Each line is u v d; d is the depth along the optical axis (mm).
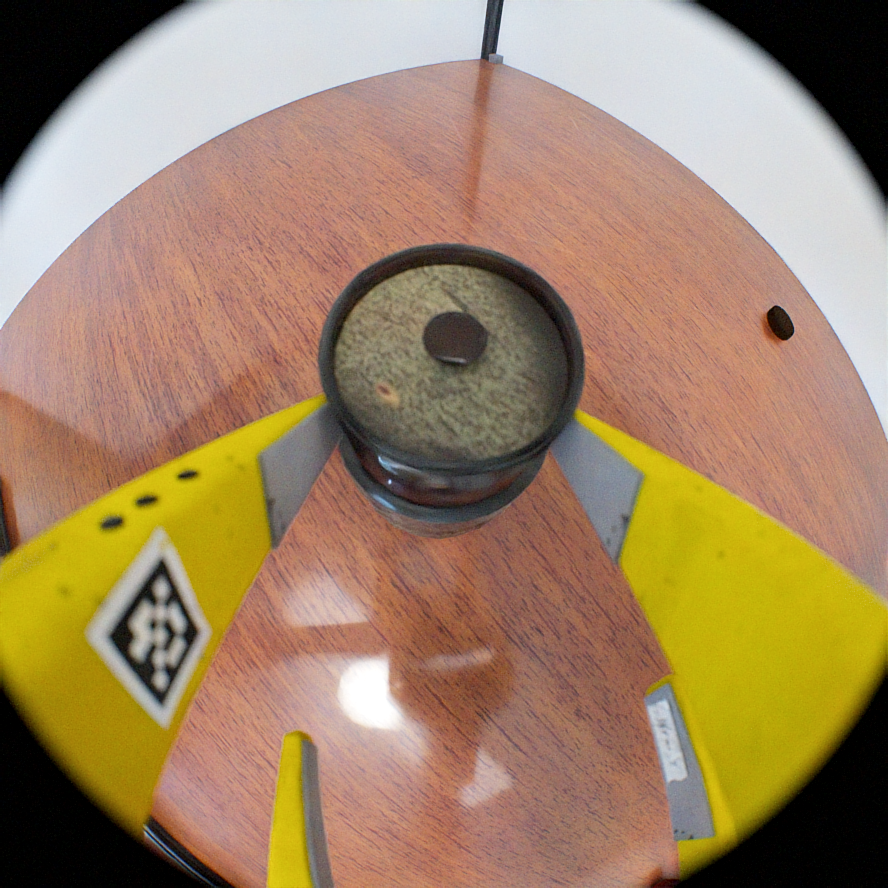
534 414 99
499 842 146
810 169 192
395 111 350
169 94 231
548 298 104
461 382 101
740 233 323
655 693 76
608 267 278
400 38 345
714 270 293
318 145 321
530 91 394
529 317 108
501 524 215
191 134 312
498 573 206
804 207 240
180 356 239
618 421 237
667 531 51
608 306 265
